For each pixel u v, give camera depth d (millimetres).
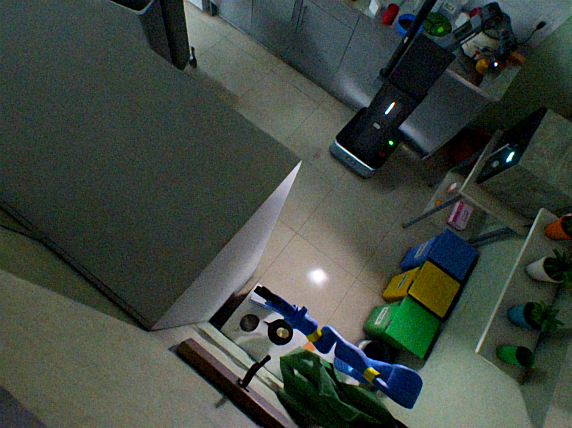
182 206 572
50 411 178
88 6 696
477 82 2050
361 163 2527
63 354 243
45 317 279
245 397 500
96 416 204
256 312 1646
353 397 737
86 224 537
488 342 1278
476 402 1364
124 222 547
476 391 1402
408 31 1691
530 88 2415
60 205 541
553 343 1252
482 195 1886
